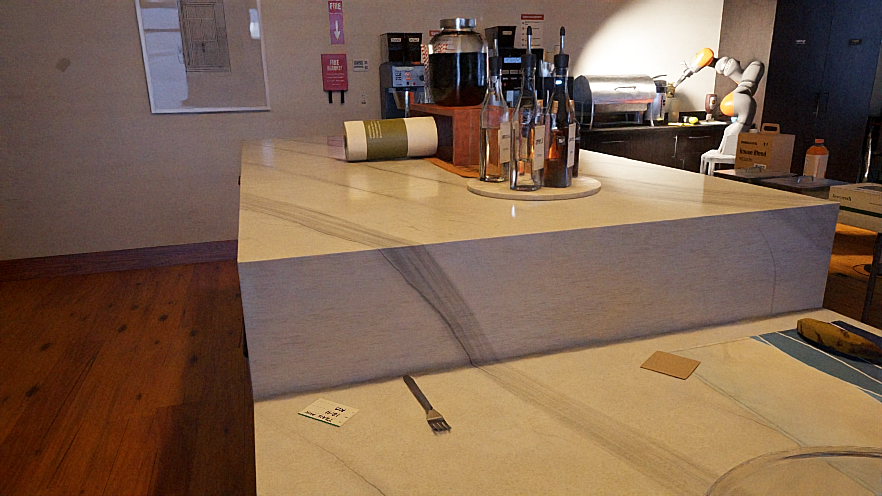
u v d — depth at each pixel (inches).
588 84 187.14
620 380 37.79
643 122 213.66
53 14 153.92
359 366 37.90
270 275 34.65
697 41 212.11
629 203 47.43
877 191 99.74
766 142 131.17
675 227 42.38
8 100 155.94
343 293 36.28
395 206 47.85
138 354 120.64
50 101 158.77
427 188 55.35
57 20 154.51
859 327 44.92
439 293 38.21
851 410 33.95
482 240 38.12
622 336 43.57
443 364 39.69
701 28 211.21
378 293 36.96
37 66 155.86
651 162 195.10
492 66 52.49
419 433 32.54
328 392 36.97
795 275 47.11
